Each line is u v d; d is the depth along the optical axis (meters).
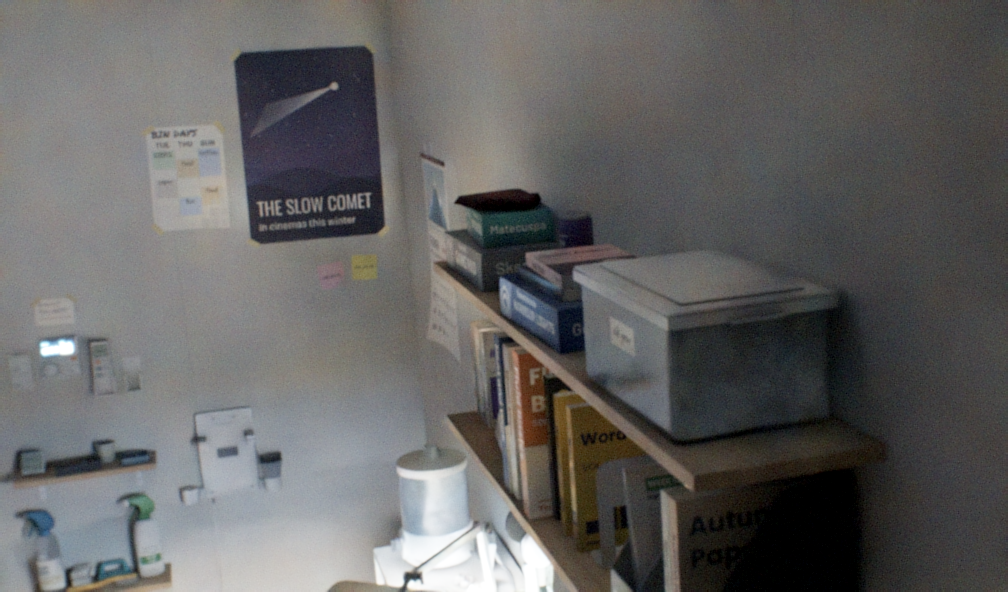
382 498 4.009
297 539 3.964
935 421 1.162
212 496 3.856
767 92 1.410
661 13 1.682
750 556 1.291
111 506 3.802
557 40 2.145
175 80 3.620
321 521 3.973
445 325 3.445
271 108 3.699
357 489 3.983
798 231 1.379
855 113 1.233
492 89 2.623
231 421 3.827
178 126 3.646
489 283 2.077
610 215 1.987
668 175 1.729
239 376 3.824
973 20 1.035
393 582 2.848
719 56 1.522
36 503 3.745
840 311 1.310
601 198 2.020
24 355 3.651
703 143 1.600
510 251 2.077
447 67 3.022
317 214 3.789
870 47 1.192
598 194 2.032
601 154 1.993
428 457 2.905
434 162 3.290
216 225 3.713
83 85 3.562
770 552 1.296
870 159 1.217
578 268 1.500
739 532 1.324
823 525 1.307
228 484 3.861
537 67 2.282
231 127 3.683
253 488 3.883
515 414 1.955
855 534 1.337
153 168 3.649
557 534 1.840
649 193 1.808
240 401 3.839
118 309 3.699
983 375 1.082
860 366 1.284
